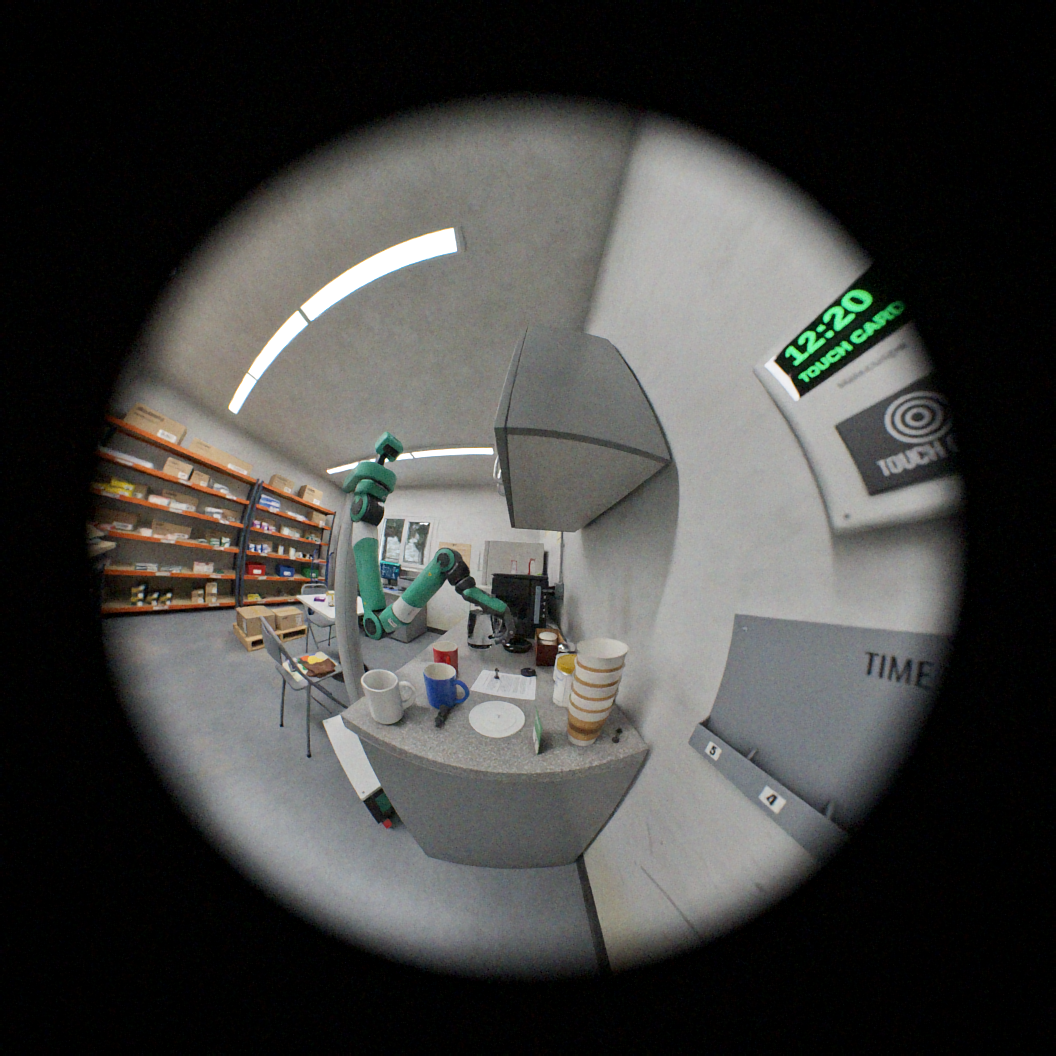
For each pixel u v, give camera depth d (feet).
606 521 1.928
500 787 0.362
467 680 1.324
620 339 1.038
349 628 1.510
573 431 0.777
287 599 3.702
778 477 0.206
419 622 7.655
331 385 2.057
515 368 0.887
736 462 0.395
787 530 0.188
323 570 7.649
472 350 2.612
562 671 1.112
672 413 0.756
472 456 7.353
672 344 0.499
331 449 4.825
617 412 0.834
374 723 0.457
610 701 0.631
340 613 1.457
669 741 0.384
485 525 9.770
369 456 6.271
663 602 0.905
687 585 0.724
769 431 0.196
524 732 0.737
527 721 0.853
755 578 0.315
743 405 0.269
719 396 0.373
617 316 0.901
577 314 1.665
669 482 0.912
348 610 1.564
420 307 1.254
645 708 0.706
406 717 0.632
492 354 2.786
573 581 3.032
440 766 0.379
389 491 1.895
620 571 1.540
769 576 0.251
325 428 3.495
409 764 0.351
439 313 1.511
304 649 2.296
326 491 7.613
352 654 1.428
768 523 0.269
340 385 2.234
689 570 0.726
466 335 2.183
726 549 0.487
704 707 0.329
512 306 1.594
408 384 3.216
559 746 0.601
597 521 2.191
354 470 1.471
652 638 0.922
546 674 1.582
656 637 0.885
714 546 0.563
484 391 3.971
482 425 5.436
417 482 9.686
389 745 0.374
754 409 0.226
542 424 0.776
